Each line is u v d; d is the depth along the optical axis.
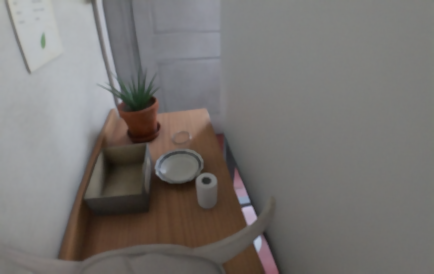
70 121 0.430
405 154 0.124
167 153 0.564
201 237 0.390
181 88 1.708
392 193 0.137
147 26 1.365
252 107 0.449
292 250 0.324
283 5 0.259
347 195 0.192
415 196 0.116
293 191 0.310
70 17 0.434
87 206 0.418
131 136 0.663
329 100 0.207
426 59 0.098
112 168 0.544
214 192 0.422
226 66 0.621
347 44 0.167
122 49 1.462
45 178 0.309
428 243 0.102
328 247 0.225
